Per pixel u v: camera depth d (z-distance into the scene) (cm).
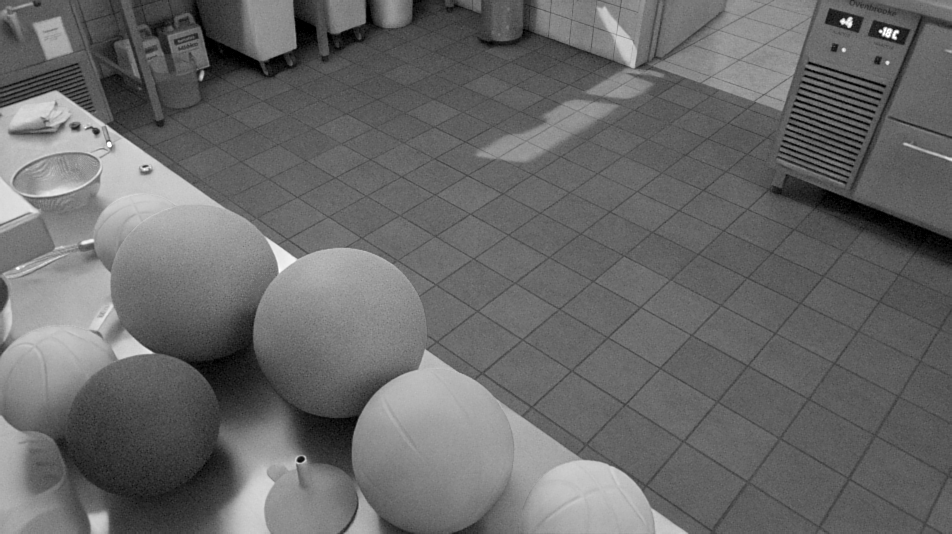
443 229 287.5
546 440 104.5
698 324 248.8
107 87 375.1
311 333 92.2
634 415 218.9
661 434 213.8
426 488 81.3
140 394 87.7
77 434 87.0
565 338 243.0
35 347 95.9
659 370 232.9
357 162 323.8
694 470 204.5
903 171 261.3
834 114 271.2
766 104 369.9
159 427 87.3
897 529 191.5
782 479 202.7
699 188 311.6
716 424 216.8
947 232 265.2
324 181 312.1
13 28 270.8
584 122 353.6
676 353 238.4
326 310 92.6
